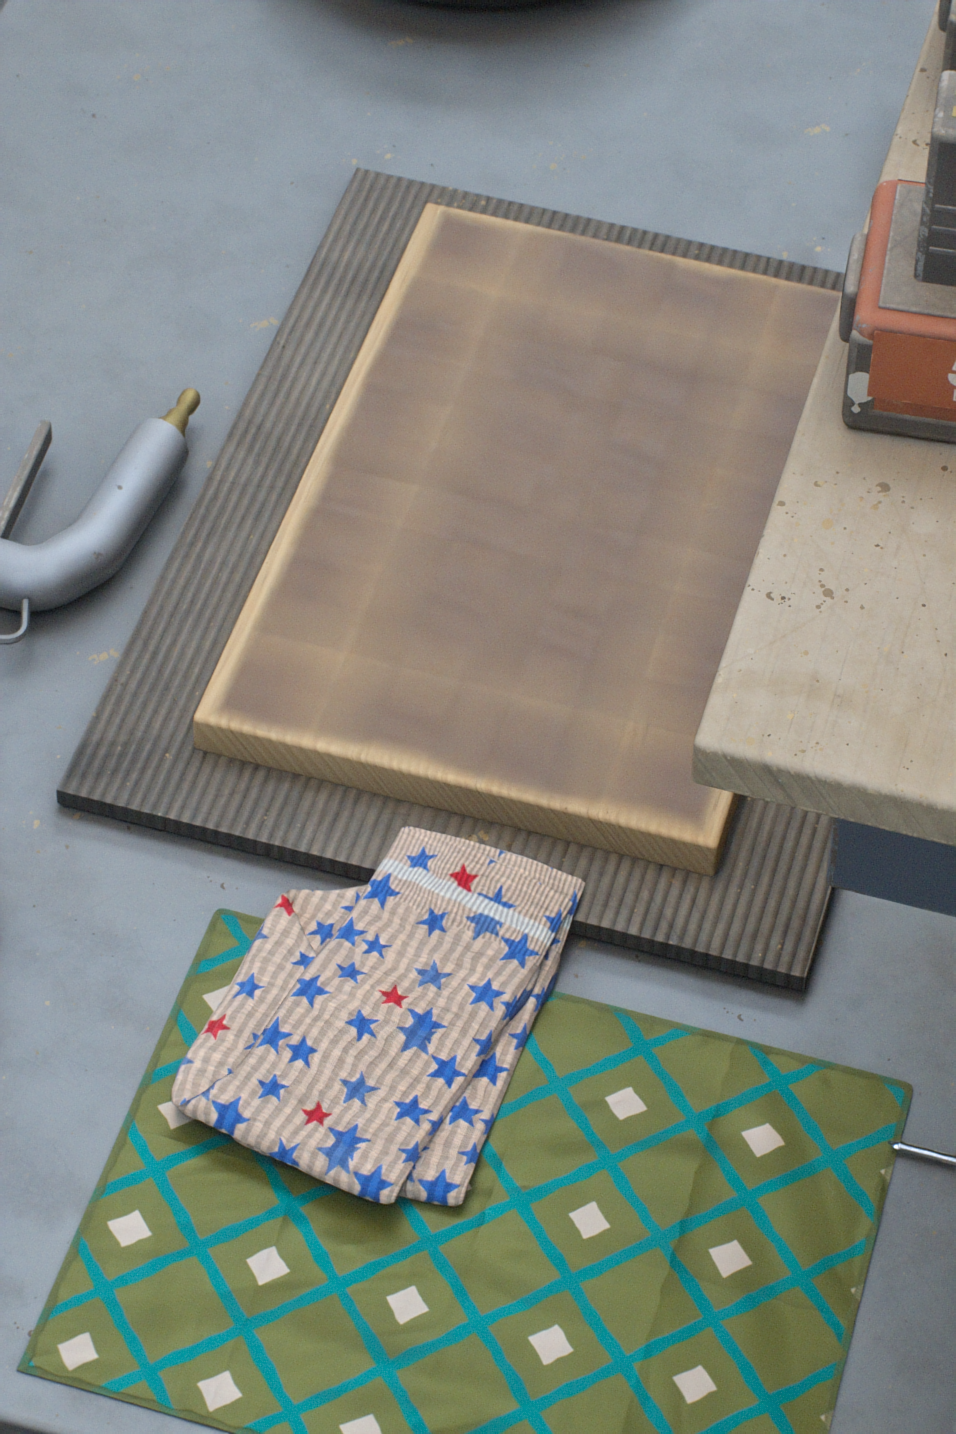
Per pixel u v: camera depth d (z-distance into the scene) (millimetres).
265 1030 1578
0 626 1765
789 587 1225
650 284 1894
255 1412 1479
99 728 1708
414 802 1682
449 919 1627
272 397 1862
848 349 1256
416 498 1786
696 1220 1546
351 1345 1501
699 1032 1612
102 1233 1535
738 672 1199
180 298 1925
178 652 1741
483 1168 1561
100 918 1647
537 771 1671
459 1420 1479
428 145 2013
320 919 1628
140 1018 1611
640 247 1948
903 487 1259
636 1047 1606
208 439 1855
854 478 1261
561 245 1913
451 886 1633
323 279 1924
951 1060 1607
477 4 2081
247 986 1597
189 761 1696
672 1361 1500
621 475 1800
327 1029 1577
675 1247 1537
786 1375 1497
